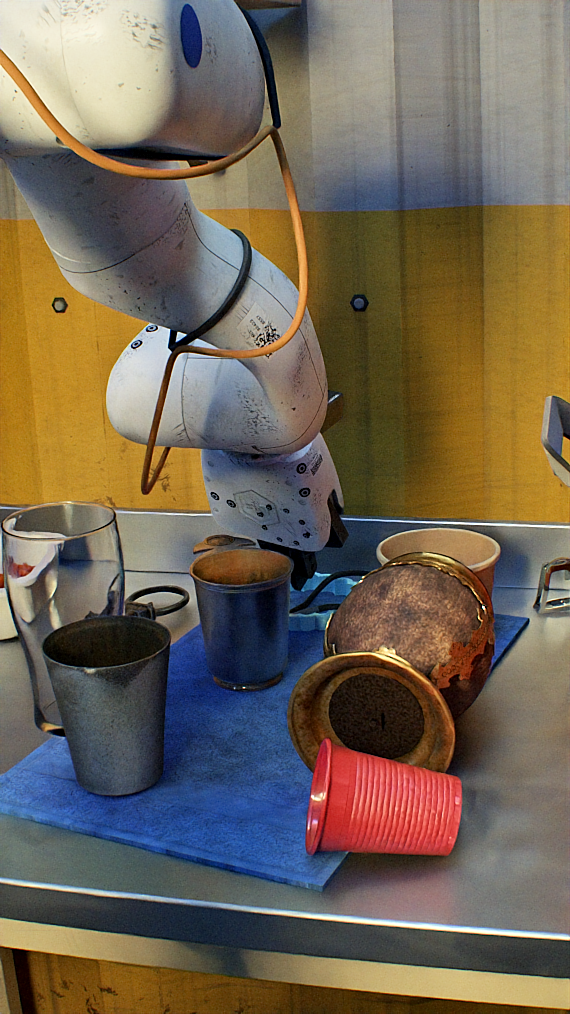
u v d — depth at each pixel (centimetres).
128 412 86.0
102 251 71.0
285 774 89.0
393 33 108.3
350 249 115.0
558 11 108.1
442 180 113.2
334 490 103.3
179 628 114.0
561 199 113.0
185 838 82.0
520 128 111.9
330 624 93.1
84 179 66.5
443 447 120.6
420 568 91.7
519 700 98.4
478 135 112.8
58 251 72.5
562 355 117.3
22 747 94.8
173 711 98.4
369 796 76.5
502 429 120.7
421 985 77.9
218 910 75.9
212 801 86.1
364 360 117.9
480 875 77.4
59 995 154.5
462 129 112.3
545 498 121.8
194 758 91.6
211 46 56.0
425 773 78.6
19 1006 148.4
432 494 121.7
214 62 56.5
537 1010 139.9
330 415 106.4
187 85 53.3
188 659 107.0
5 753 94.0
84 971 149.4
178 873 79.1
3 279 124.7
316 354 83.4
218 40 57.0
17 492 132.1
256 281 77.2
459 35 109.7
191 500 129.8
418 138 111.5
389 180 112.3
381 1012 140.1
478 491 122.8
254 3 99.3
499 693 99.7
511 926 72.5
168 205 71.1
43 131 53.2
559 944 71.5
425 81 110.2
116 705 83.5
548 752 90.8
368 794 76.5
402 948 73.9
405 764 79.2
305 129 112.9
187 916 76.5
